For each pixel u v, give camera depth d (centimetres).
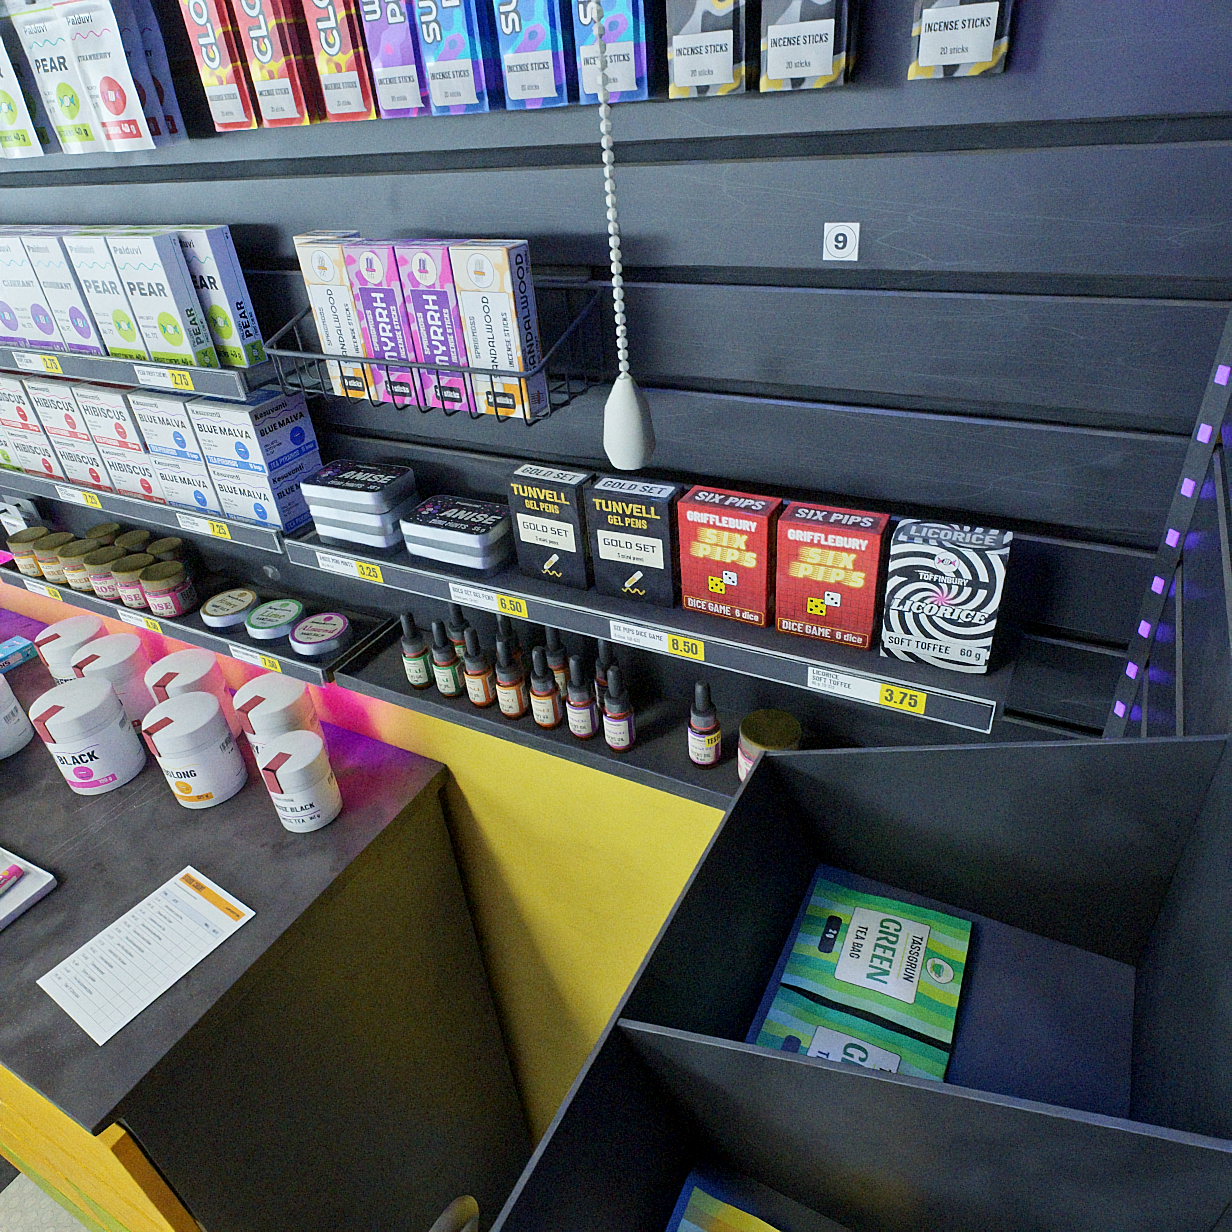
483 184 62.1
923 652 56.8
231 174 75.1
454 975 120.3
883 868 39.6
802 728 74.0
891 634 57.2
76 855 99.4
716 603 63.4
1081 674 59.2
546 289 63.7
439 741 106.2
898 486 58.6
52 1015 81.9
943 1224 25.5
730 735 75.5
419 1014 114.3
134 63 66.8
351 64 58.6
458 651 84.2
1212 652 36.1
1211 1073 22.7
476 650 78.6
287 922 89.0
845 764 37.4
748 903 36.2
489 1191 144.2
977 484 56.0
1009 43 42.6
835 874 40.7
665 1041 27.9
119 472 91.0
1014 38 43.5
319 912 92.2
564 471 66.6
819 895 39.4
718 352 60.0
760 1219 28.9
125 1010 81.5
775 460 62.1
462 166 63.9
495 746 101.0
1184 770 30.1
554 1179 25.8
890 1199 26.2
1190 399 47.8
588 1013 124.1
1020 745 32.8
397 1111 114.3
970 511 57.2
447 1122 126.8
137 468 89.0
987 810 35.0
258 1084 89.7
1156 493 51.1
